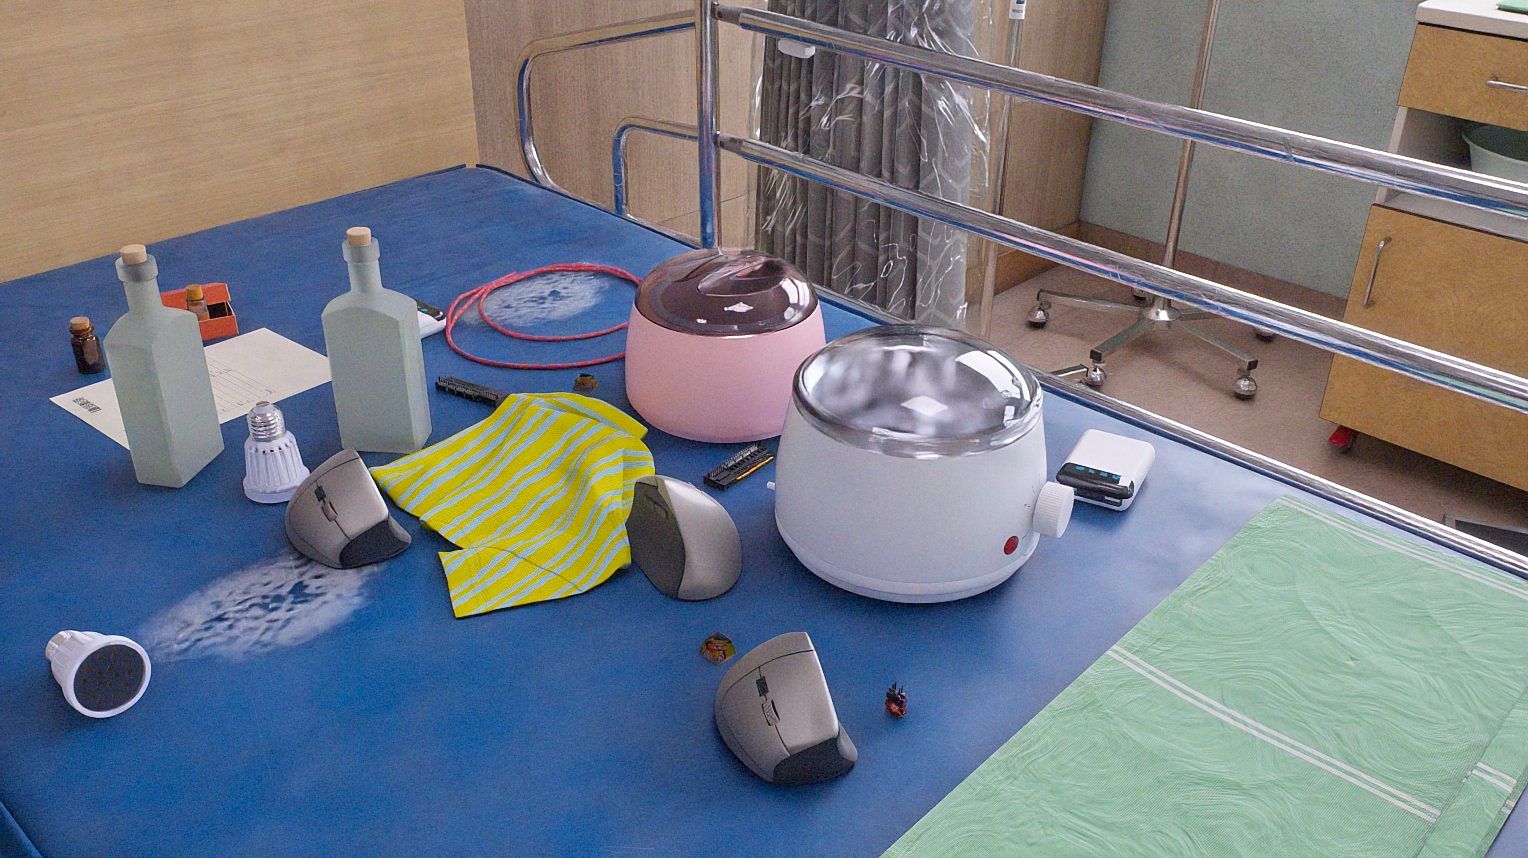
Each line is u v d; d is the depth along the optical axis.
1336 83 2.876
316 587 0.970
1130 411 1.279
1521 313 2.271
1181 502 1.084
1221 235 3.178
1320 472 2.564
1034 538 0.976
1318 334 1.116
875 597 0.955
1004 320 3.138
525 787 0.800
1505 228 2.280
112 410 1.183
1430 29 2.218
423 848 0.760
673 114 2.303
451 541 1.011
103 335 1.320
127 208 1.571
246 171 1.659
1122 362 2.957
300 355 1.289
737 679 0.825
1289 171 3.012
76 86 1.487
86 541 1.019
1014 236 1.296
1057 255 1.268
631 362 1.169
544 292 1.429
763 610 0.949
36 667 0.894
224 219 1.660
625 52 2.180
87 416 1.172
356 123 1.742
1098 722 0.838
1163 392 2.837
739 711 0.811
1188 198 3.205
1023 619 0.946
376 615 0.940
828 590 0.972
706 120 1.544
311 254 1.504
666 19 1.534
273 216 1.598
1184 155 2.799
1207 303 1.176
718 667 0.895
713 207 1.594
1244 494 1.099
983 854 0.744
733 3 2.313
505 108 2.051
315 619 0.937
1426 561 1.000
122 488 1.079
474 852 0.758
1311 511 1.058
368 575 0.983
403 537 1.001
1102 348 2.820
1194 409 2.774
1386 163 1.033
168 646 0.912
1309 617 0.937
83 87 1.492
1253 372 2.925
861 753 0.832
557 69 2.095
